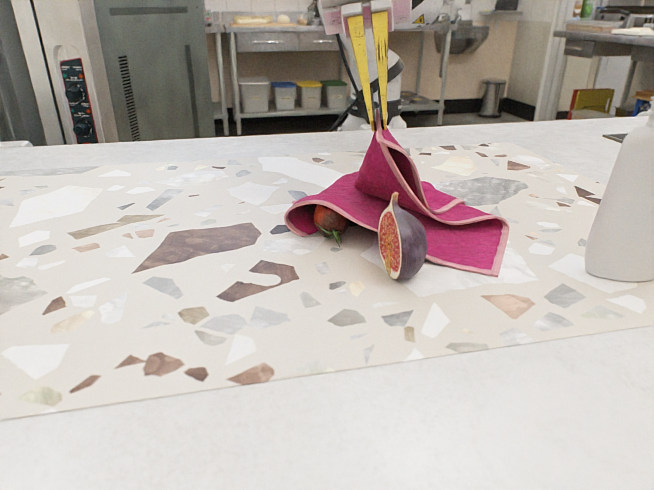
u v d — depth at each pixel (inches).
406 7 17.12
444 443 9.20
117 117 59.07
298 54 185.51
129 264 15.40
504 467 8.72
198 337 12.05
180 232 17.55
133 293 13.86
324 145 28.43
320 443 9.19
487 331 12.29
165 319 12.73
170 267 15.23
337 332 12.24
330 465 8.76
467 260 15.50
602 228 14.11
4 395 10.26
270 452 9.01
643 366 11.16
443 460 8.86
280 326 12.46
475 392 10.41
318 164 24.97
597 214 14.20
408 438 9.30
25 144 28.47
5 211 19.29
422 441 9.24
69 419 9.71
